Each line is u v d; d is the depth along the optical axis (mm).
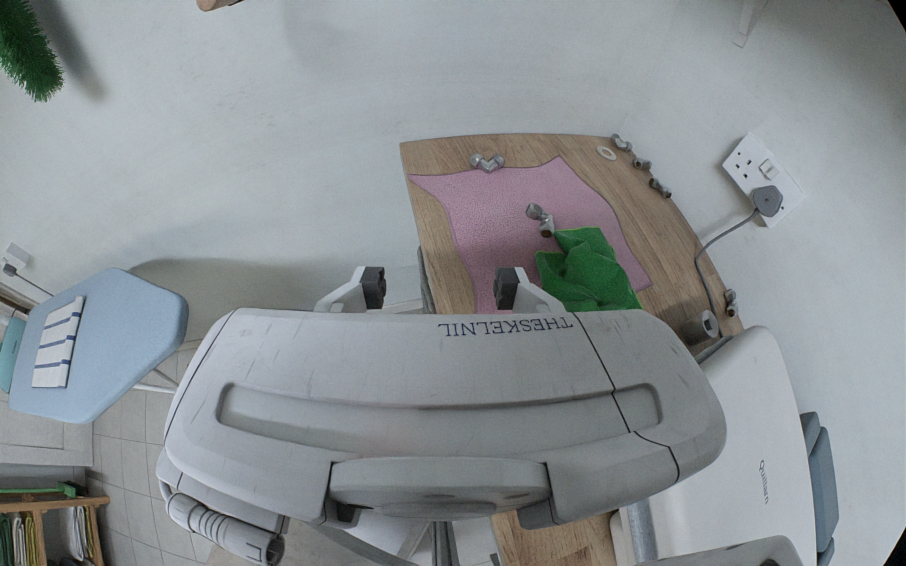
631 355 79
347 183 552
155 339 277
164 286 621
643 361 76
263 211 541
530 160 466
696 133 340
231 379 69
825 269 141
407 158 455
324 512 53
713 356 174
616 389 69
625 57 359
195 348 1089
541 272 331
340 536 282
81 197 248
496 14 292
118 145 237
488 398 70
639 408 64
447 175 433
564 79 414
